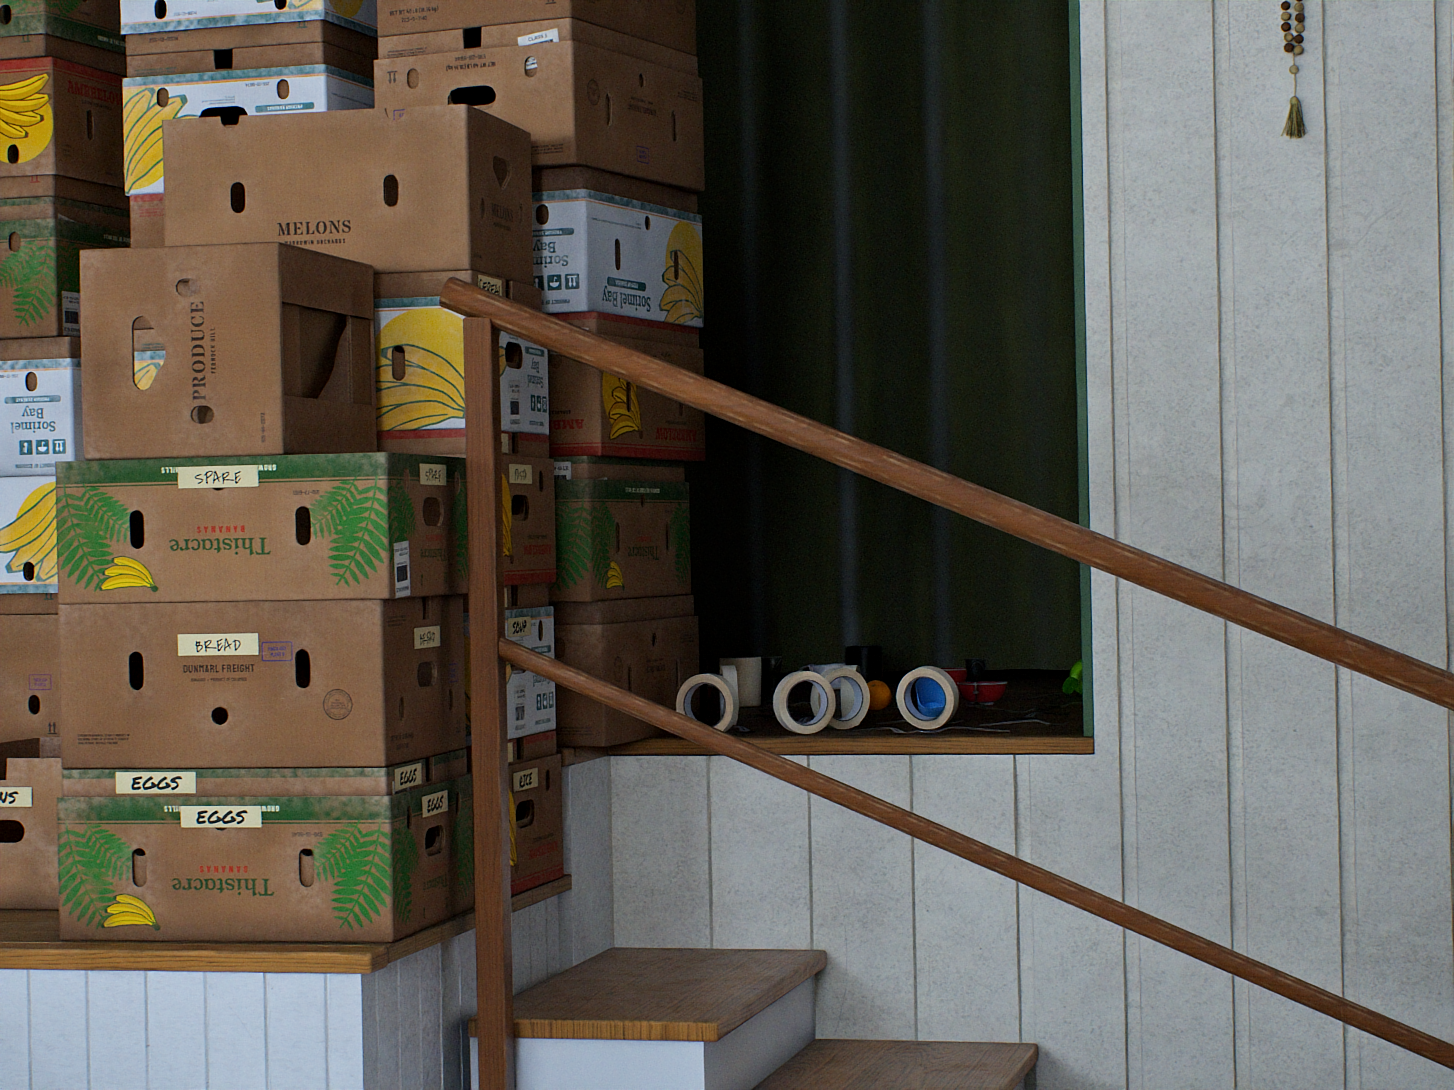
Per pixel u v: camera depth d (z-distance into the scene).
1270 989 4.210
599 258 5.137
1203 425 5.034
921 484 4.308
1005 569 7.003
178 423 4.288
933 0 6.997
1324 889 4.992
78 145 5.381
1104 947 5.079
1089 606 5.077
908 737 5.160
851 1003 5.182
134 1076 4.247
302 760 4.265
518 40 5.106
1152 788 5.058
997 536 6.993
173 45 5.297
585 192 5.092
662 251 5.377
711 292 7.146
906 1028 5.159
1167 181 5.045
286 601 4.266
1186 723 5.044
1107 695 5.075
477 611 4.468
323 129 4.707
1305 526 4.995
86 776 4.332
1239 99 5.016
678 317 5.440
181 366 4.286
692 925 5.248
